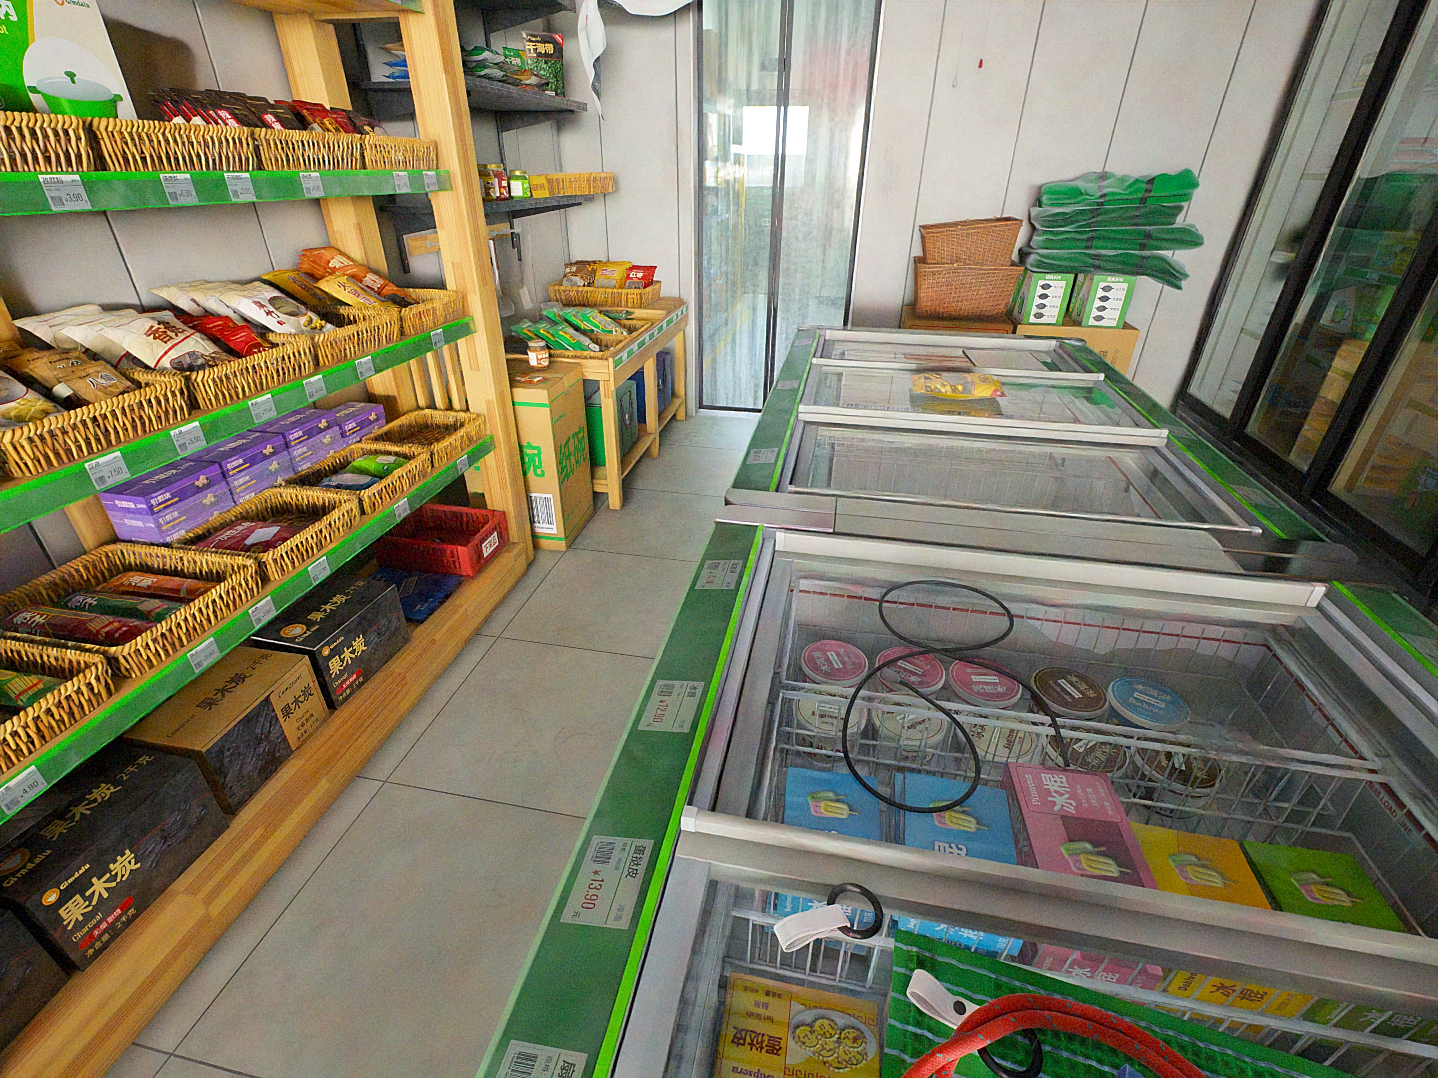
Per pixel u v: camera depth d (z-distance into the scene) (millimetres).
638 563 2584
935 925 664
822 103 6856
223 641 1317
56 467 1021
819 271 7226
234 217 1740
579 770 1699
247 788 1445
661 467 3408
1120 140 3046
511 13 2707
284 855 1470
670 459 3502
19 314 1312
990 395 1660
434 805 1603
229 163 1315
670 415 3704
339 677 1694
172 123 1129
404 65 2060
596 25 2775
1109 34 2877
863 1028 633
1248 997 650
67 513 1418
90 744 1092
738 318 6759
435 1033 1183
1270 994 641
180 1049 1159
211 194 1197
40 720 1031
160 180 1108
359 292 1840
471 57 2235
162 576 1419
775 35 6660
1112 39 2883
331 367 1533
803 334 2370
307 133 1399
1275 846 765
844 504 1155
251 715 1436
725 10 6642
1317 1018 647
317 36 1794
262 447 1684
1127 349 3079
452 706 1896
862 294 3581
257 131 1295
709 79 4949
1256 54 2816
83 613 1259
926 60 3045
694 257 3669
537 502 2571
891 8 2980
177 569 1454
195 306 1556
